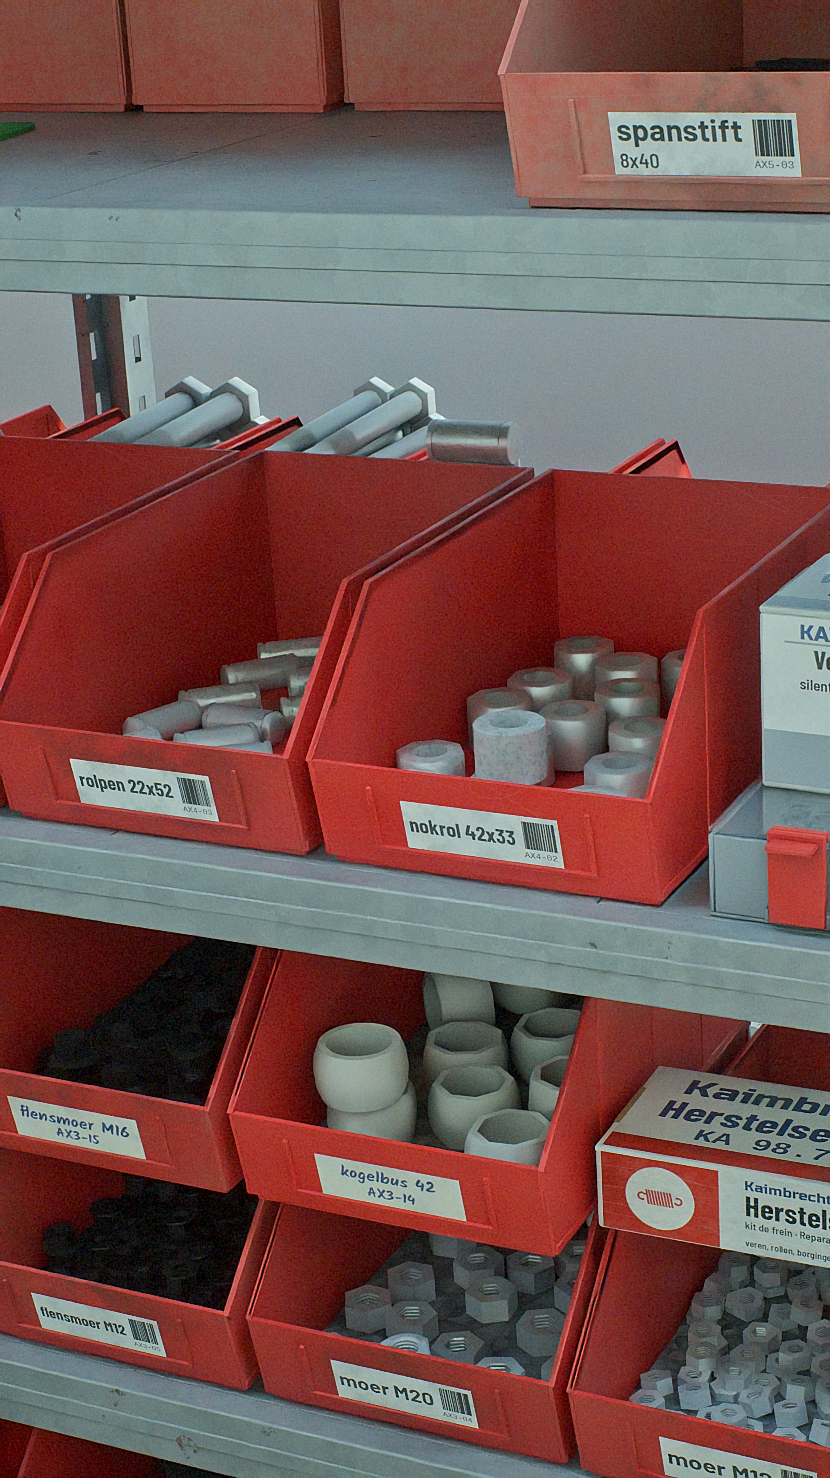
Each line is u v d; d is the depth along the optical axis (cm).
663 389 232.0
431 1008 185.1
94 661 172.3
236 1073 167.5
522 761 153.4
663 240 132.4
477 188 144.8
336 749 155.7
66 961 186.6
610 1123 164.5
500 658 174.8
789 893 142.8
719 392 229.8
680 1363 171.5
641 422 233.9
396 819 152.7
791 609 145.3
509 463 189.4
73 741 160.5
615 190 134.7
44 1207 187.3
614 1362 165.3
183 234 144.2
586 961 148.1
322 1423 169.9
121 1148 170.2
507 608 175.0
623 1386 167.2
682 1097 164.3
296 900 155.6
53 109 188.3
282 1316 172.9
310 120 176.2
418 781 150.4
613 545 179.0
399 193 144.7
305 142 166.1
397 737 162.6
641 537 177.8
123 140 172.0
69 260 147.8
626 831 145.9
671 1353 172.7
